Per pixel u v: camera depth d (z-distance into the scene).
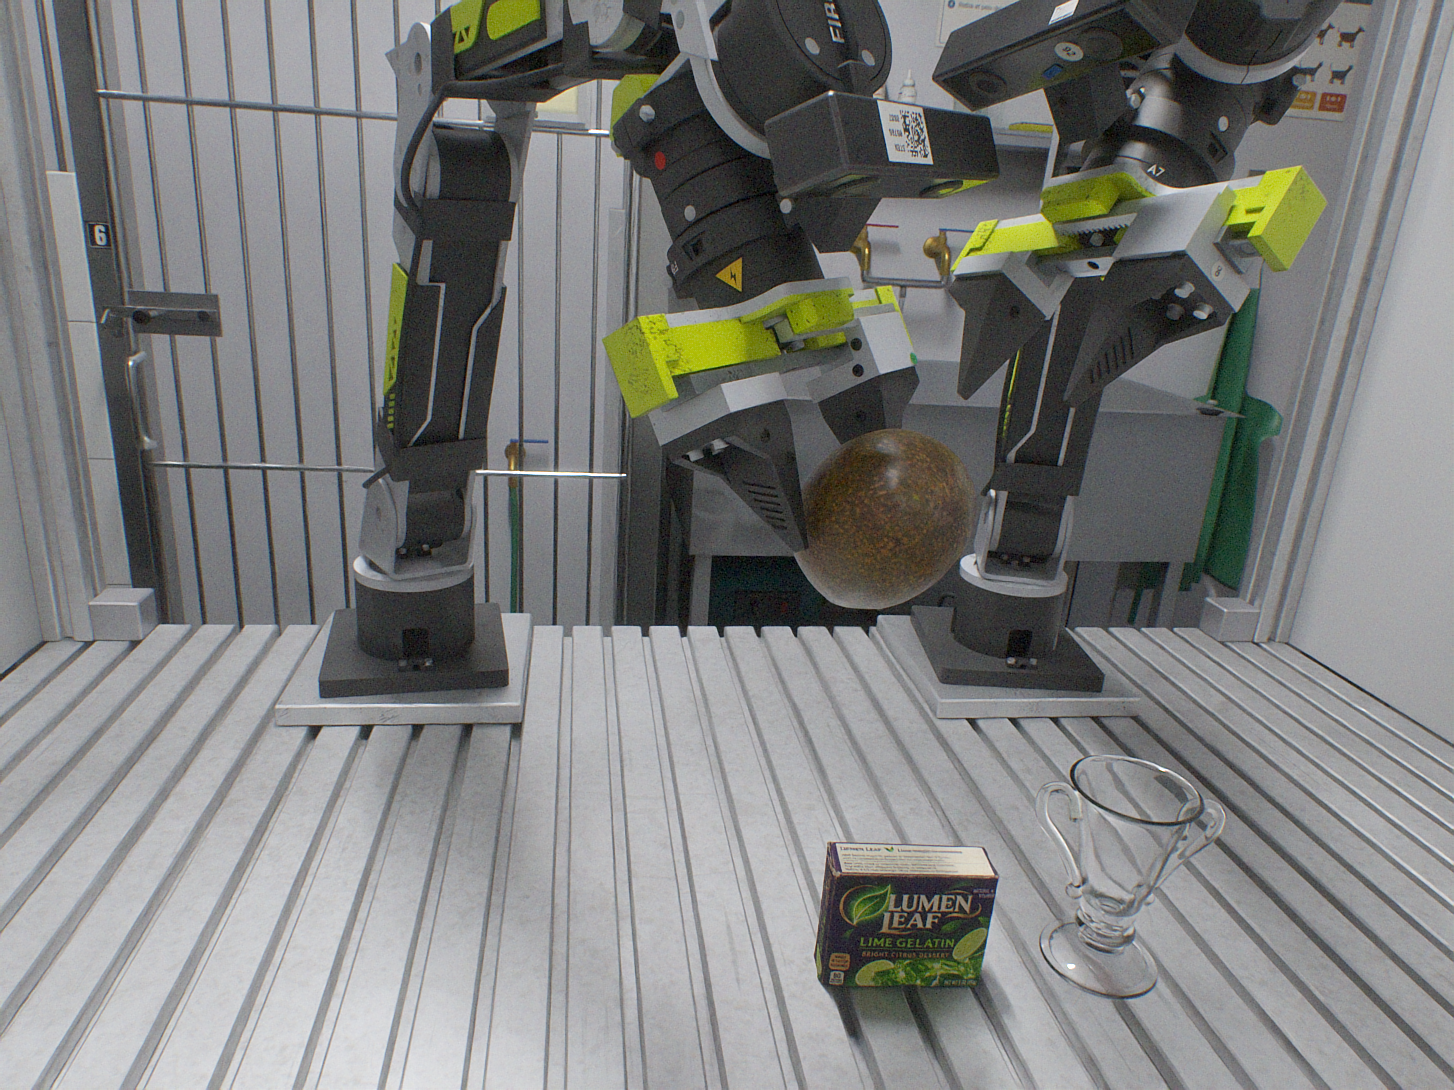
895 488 0.382
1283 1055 0.499
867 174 0.338
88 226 1.354
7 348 0.767
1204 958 0.563
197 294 1.382
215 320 1.390
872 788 0.733
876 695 0.852
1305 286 2.630
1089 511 2.050
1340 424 0.953
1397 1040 0.513
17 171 0.730
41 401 0.783
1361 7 2.412
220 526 2.439
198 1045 0.462
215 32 2.100
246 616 2.522
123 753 0.691
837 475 0.396
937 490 0.386
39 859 0.579
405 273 0.645
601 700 0.810
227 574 2.480
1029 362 0.750
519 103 0.605
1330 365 0.931
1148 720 0.840
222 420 1.447
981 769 0.745
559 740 0.748
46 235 0.768
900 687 0.869
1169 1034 0.507
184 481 2.392
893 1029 0.498
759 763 0.734
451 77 0.532
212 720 0.746
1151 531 2.085
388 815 0.659
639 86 0.420
